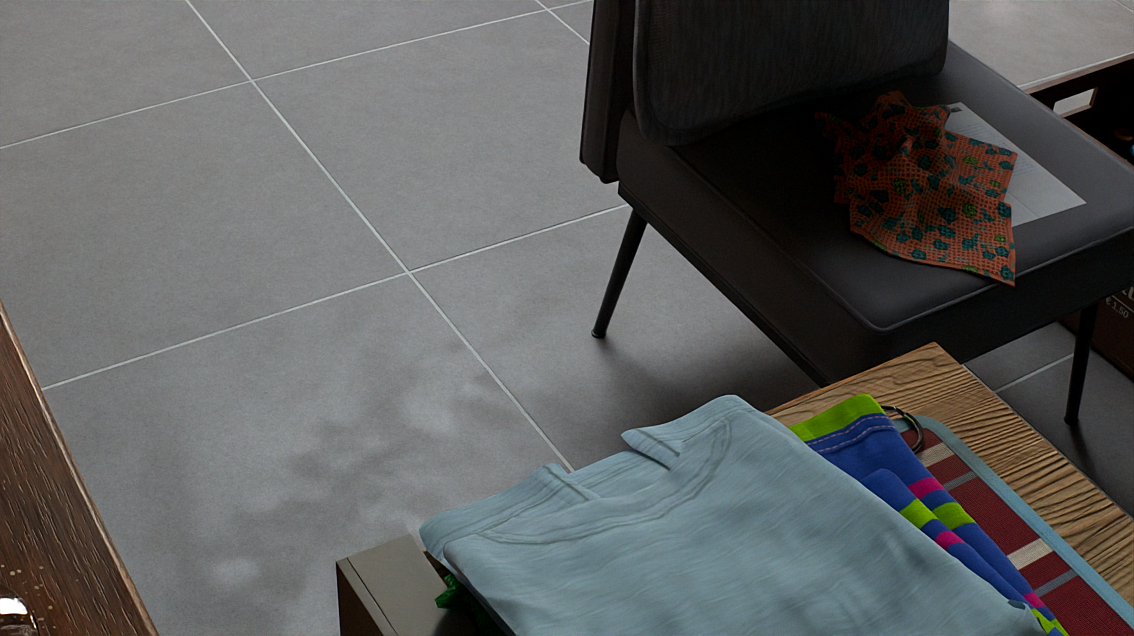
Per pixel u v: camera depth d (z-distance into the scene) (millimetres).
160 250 2121
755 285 1635
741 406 603
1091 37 2874
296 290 2071
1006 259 1577
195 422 1853
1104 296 1723
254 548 1700
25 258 2085
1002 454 601
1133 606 539
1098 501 583
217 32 2624
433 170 2322
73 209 2184
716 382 1982
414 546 536
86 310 2006
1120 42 2871
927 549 499
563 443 1873
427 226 2207
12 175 2243
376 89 2500
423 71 2556
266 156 2324
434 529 543
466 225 2216
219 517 1732
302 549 1705
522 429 1887
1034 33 2860
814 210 1622
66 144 2318
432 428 1877
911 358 645
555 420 1905
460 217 2230
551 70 2587
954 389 631
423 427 1877
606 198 2295
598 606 489
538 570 508
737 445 560
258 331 1997
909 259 1560
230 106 2432
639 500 550
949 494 561
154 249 2122
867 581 495
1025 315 1621
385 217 2218
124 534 1698
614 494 558
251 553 1693
